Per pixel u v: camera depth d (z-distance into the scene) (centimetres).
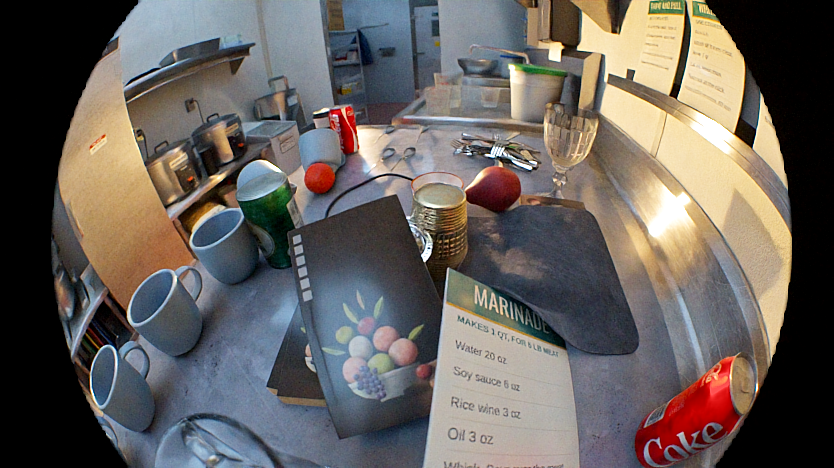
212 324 26.3
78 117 31.1
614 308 24.5
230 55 183.8
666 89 25.7
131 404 12.0
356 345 18.2
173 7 93.2
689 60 18.3
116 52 39.3
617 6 35.6
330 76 246.4
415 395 16.6
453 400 14.4
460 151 57.0
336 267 20.8
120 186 74.0
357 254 21.2
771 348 6.1
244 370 22.1
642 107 38.0
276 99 219.9
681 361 18.5
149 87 113.8
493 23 181.2
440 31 196.7
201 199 199.1
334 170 52.5
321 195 48.2
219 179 150.0
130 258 84.5
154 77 100.9
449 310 19.0
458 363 16.3
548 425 15.7
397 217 22.6
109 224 69.6
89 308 59.8
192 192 135.6
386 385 17.0
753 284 12.2
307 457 16.3
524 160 48.5
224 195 169.3
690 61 18.2
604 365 20.7
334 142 50.1
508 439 13.8
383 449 17.2
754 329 9.7
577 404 18.4
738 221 15.8
